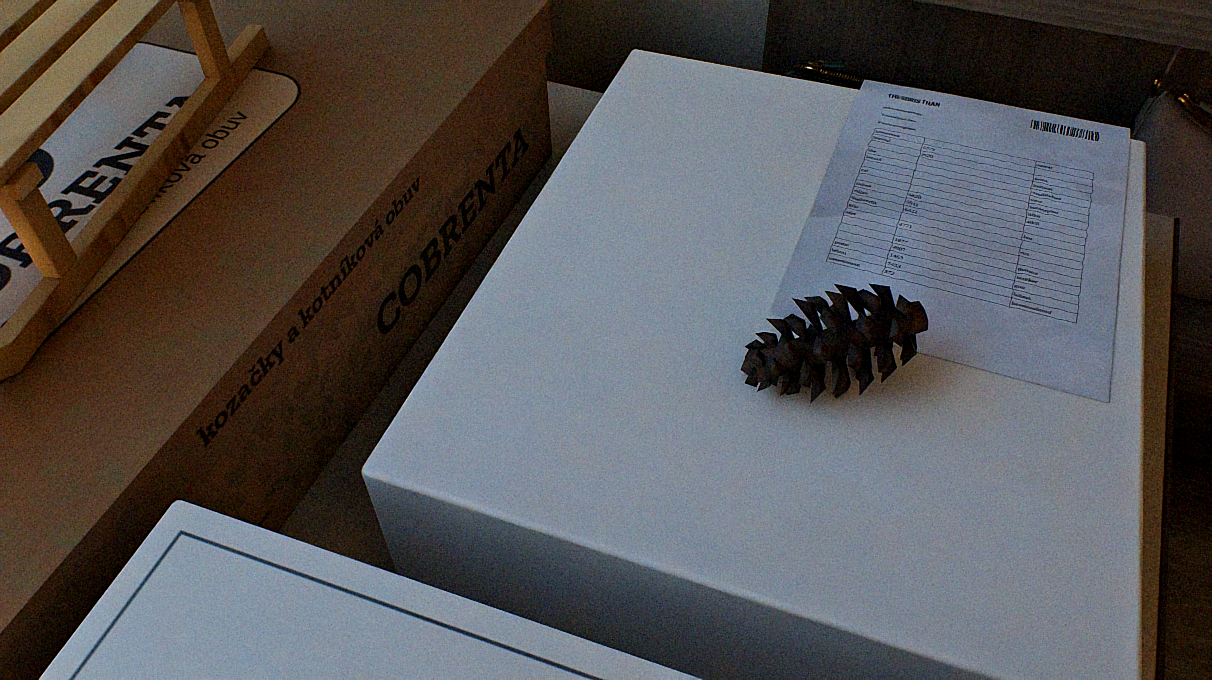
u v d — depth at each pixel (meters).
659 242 0.491
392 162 0.509
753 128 0.553
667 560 0.371
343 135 0.526
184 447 0.402
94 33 0.457
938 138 0.542
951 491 0.388
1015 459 0.398
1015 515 0.380
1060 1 0.606
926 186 0.514
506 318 0.458
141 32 0.466
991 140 0.540
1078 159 0.526
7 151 0.397
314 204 0.487
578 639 0.324
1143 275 0.467
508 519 0.386
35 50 0.449
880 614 0.354
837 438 0.407
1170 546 1.055
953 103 0.564
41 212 0.416
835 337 0.409
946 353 0.436
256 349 0.430
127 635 0.329
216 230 0.476
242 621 0.331
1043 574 0.363
